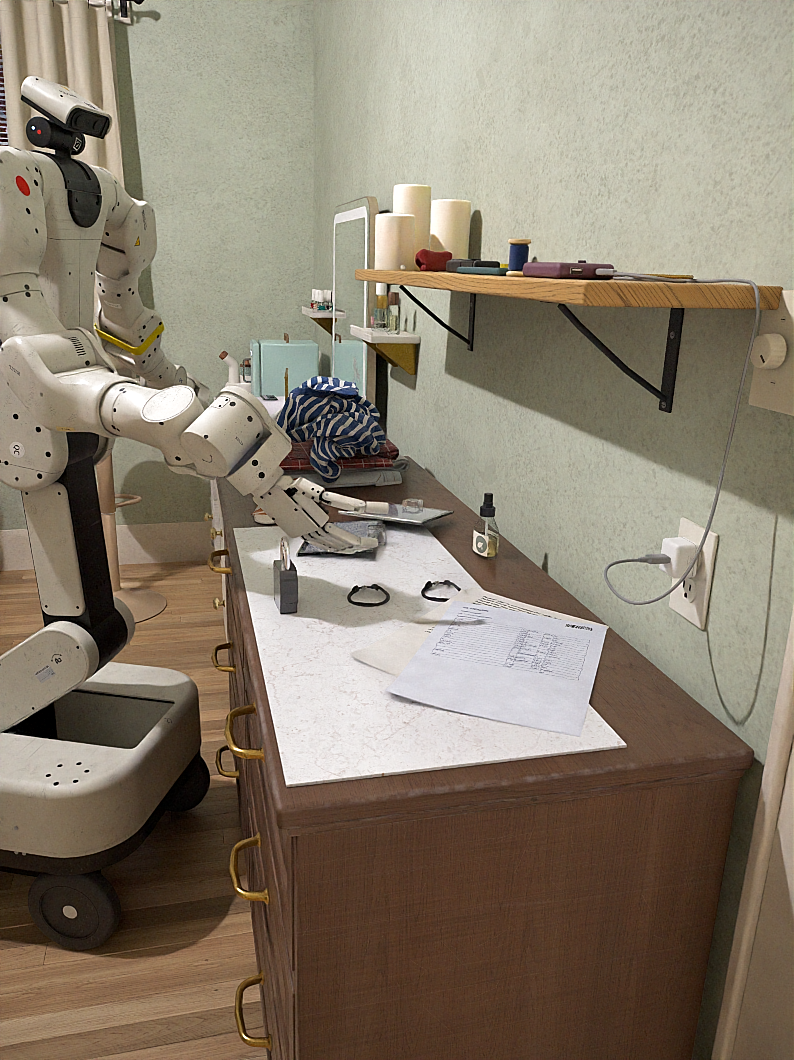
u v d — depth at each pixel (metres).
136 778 1.635
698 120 0.926
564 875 0.839
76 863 1.590
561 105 1.249
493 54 1.501
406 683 0.939
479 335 1.638
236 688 1.764
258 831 1.250
